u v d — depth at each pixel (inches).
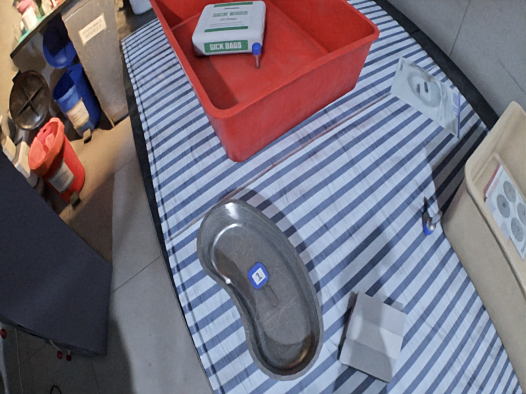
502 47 15.89
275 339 11.81
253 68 19.35
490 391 10.01
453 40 20.78
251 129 13.98
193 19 22.97
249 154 15.59
